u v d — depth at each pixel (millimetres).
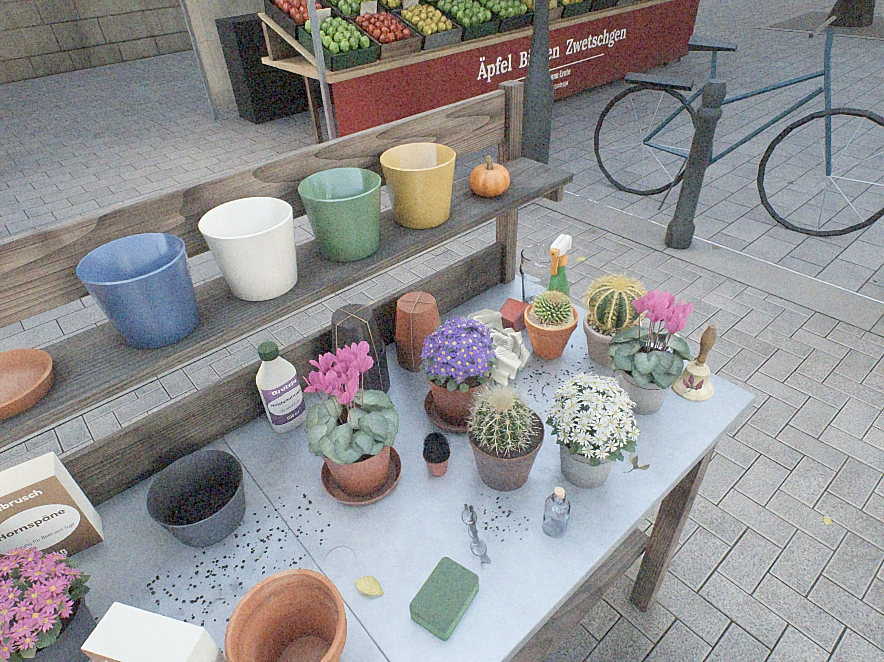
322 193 954
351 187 965
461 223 1025
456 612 766
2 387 709
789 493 1912
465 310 1388
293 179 945
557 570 839
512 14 4713
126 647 612
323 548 888
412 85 4305
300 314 2909
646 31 5970
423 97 4424
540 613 790
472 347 960
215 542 899
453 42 4441
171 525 836
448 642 765
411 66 4224
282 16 4059
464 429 1045
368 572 852
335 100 3934
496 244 1403
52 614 680
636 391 1042
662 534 1400
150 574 867
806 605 1612
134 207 798
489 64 4724
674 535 1369
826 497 1891
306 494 972
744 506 1879
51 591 681
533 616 787
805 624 1571
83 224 765
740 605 1621
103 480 959
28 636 655
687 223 3162
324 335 1147
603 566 1464
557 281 1245
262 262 802
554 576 832
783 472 1980
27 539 840
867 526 1799
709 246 3258
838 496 1896
